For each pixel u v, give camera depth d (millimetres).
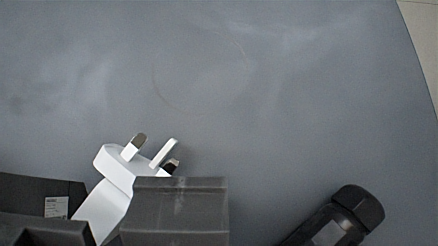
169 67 191
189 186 71
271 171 181
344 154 184
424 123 191
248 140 184
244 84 190
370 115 190
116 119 183
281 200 178
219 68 192
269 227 174
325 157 184
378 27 203
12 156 175
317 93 191
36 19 194
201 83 189
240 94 189
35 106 182
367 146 186
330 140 186
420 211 179
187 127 184
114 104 185
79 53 190
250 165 181
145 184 72
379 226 176
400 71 197
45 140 178
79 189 152
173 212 65
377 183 182
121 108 184
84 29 194
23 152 176
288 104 189
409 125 190
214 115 186
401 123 190
